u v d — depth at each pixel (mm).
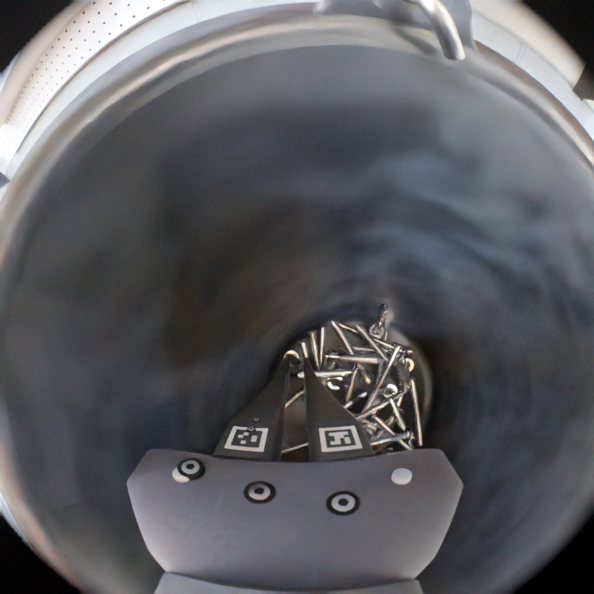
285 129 56
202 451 116
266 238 97
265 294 135
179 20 85
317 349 230
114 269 53
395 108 51
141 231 55
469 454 123
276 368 245
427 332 208
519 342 103
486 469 94
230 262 95
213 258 86
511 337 110
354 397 215
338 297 197
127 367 70
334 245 123
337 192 87
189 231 69
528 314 91
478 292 124
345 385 154
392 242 124
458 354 176
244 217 80
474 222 88
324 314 231
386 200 94
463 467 119
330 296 191
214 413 139
